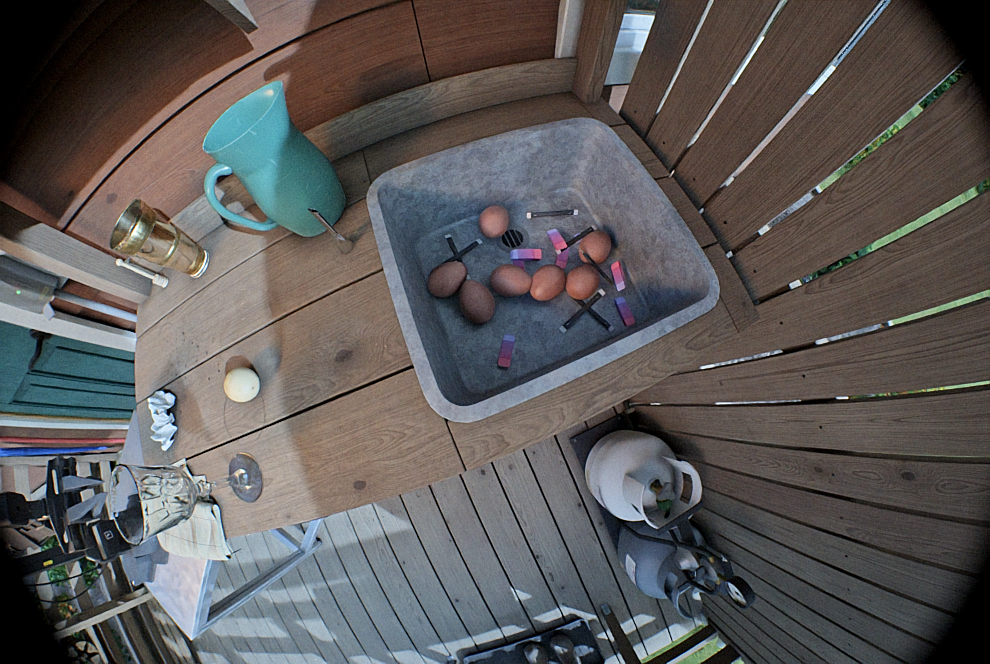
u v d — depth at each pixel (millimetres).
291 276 354
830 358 281
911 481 155
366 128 380
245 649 773
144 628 595
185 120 231
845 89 136
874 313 202
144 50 118
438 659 850
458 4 275
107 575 559
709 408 615
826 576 285
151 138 213
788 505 398
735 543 603
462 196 493
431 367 324
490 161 439
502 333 500
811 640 284
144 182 253
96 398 550
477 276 526
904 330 166
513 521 1029
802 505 361
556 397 315
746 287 409
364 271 353
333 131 356
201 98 222
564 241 544
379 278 351
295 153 253
